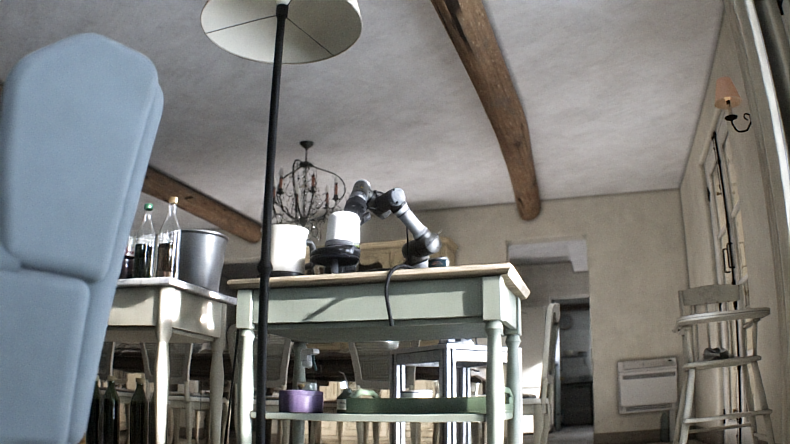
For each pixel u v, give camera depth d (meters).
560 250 9.653
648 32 3.612
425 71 4.178
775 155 2.348
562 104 4.593
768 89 2.371
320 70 4.165
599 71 4.105
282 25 1.772
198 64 4.047
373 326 1.821
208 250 2.314
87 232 1.037
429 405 1.752
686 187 5.796
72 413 1.002
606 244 6.393
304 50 1.990
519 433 1.959
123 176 1.108
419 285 1.794
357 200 2.389
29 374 0.915
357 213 2.358
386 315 1.801
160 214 7.243
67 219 1.012
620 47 3.800
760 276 3.140
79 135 1.051
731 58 3.320
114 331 2.142
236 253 7.643
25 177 0.963
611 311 6.214
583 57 3.944
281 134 5.144
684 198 5.999
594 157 5.557
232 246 7.684
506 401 1.888
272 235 2.016
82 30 3.562
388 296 1.759
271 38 1.988
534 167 5.816
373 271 1.830
